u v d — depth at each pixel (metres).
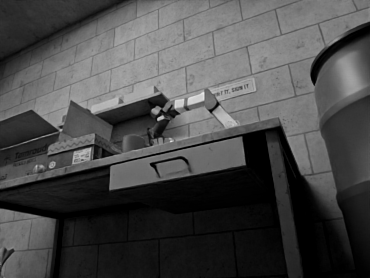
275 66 1.645
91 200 1.568
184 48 1.990
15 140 1.518
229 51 1.819
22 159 1.484
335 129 1.004
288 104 1.533
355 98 0.930
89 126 1.608
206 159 0.922
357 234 0.890
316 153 1.386
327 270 1.200
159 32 2.155
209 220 1.493
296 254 0.731
